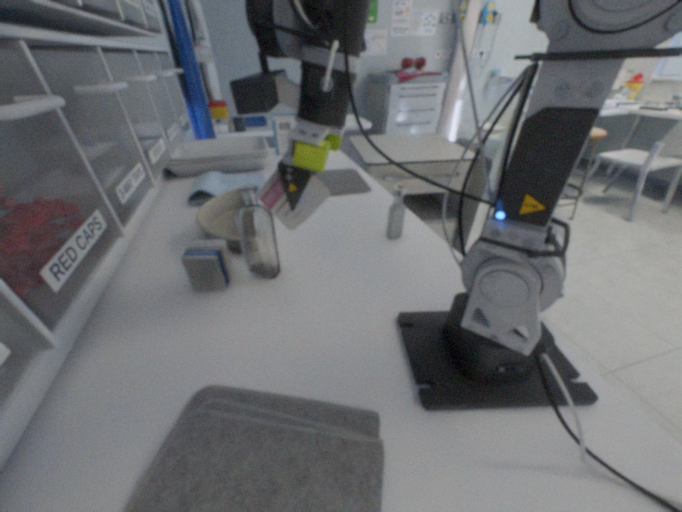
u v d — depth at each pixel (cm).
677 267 190.0
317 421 27.3
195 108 139.8
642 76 295.5
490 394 28.8
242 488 22.8
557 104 17.4
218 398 29.1
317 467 23.9
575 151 17.6
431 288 43.3
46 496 23.3
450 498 22.8
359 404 29.0
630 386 123.0
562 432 26.7
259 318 38.8
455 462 24.8
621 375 127.2
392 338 35.8
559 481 23.7
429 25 297.2
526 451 25.5
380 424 27.4
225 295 42.6
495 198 27.8
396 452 25.5
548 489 23.2
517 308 24.1
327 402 29.2
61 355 33.2
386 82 267.6
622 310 159.1
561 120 17.4
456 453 25.4
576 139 17.3
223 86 277.4
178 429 26.5
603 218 247.3
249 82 23.1
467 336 29.0
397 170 107.3
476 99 358.5
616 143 333.5
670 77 283.2
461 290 42.9
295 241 54.9
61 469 24.8
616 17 13.8
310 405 28.6
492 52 331.1
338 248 52.7
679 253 203.1
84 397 30.0
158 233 58.1
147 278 46.2
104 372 32.4
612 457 25.0
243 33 259.2
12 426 26.2
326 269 47.5
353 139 131.9
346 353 34.0
